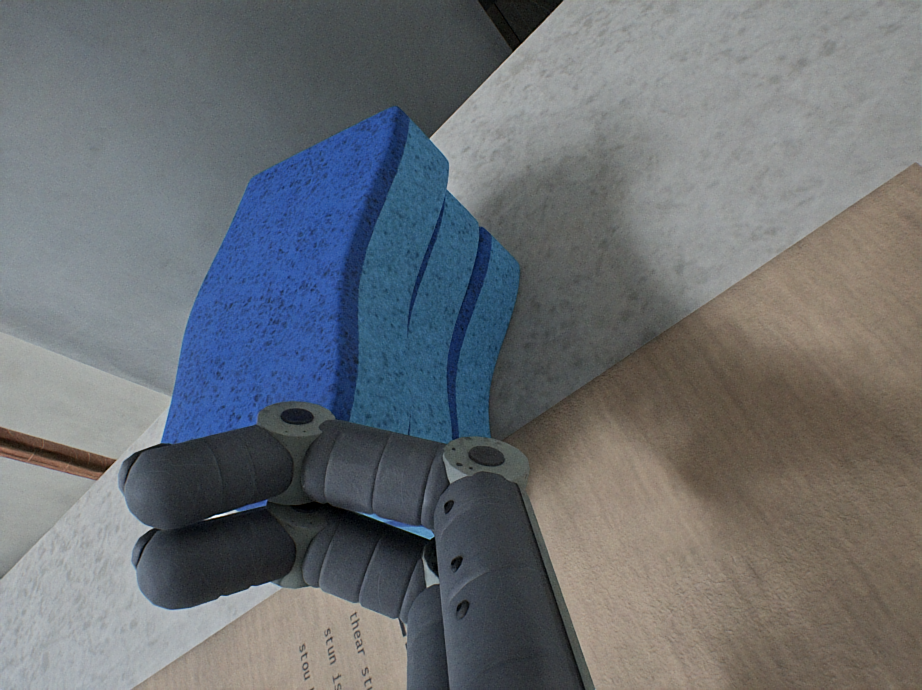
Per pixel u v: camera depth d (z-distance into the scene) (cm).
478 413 20.8
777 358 17.0
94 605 30.8
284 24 41.3
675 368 18.5
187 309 48.9
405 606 11.7
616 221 22.3
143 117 38.5
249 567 11.3
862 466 15.0
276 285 17.4
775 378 16.9
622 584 17.0
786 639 14.5
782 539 15.3
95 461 55.6
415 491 11.5
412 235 18.0
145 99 38.1
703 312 18.7
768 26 22.0
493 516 10.0
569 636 8.1
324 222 17.3
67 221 40.8
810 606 14.5
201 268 46.4
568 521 18.5
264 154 43.6
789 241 18.6
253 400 15.6
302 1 41.8
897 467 14.6
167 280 46.4
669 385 18.4
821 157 19.0
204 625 26.0
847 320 16.4
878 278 16.4
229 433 11.6
